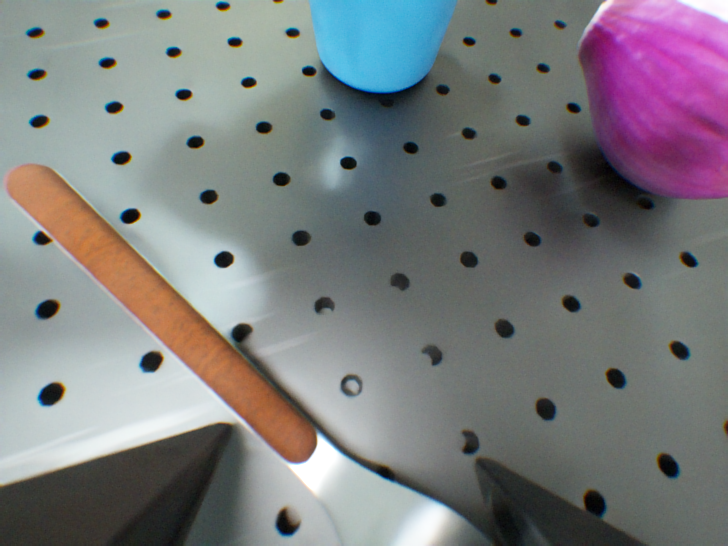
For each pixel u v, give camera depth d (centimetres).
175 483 6.2
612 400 11.0
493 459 10.1
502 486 8.0
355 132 14.4
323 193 13.2
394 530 7.6
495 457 10.1
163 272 11.5
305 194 13.1
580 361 11.4
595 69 12.3
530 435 10.4
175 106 14.3
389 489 8.1
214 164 13.3
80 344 10.5
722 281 12.9
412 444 10.1
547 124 15.4
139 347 10.6
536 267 12.6
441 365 11.0
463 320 11.7
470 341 11.4
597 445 10.5
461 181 13.9
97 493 5.4
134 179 12.8
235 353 9.5
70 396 10.0
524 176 14.2
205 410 10.1
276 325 11.1
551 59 17.1
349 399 10.5
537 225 13.3
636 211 13.9
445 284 12.1
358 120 14.7
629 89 10.9
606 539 6.3
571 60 17.2
